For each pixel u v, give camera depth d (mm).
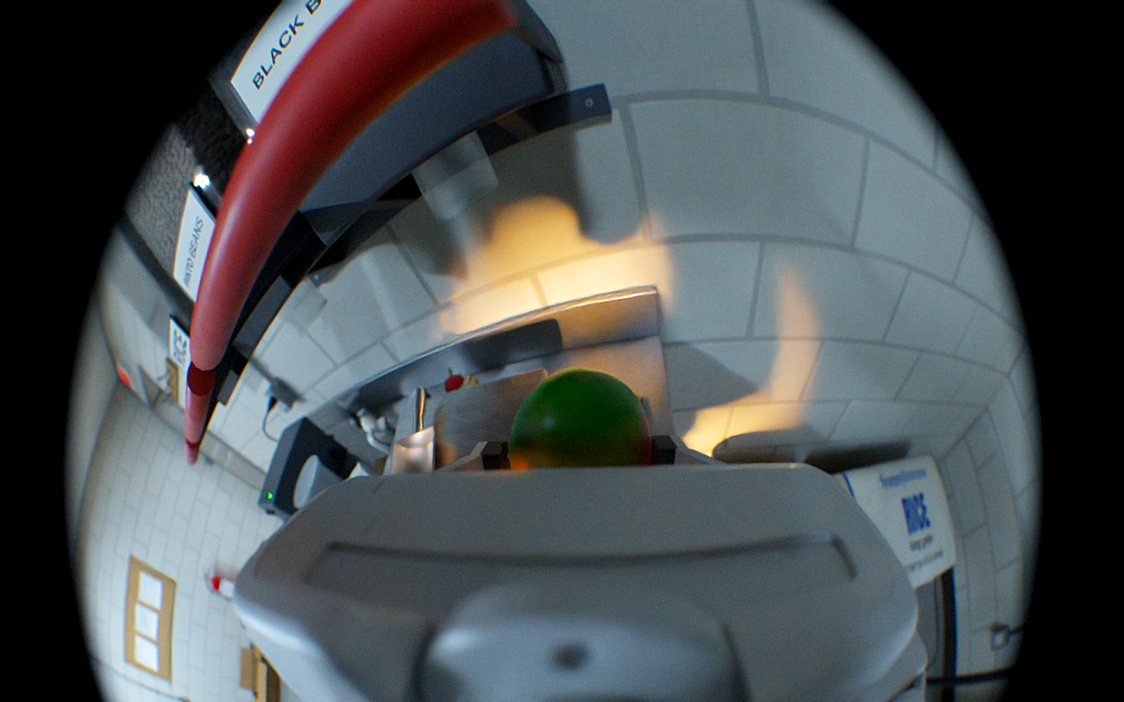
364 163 79
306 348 576
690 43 114
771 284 372
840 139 116
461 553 63
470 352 583
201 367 56
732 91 150
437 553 64
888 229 166
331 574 60
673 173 276
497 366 615
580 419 105
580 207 345
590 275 443
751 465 85
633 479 83
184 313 105
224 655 1301
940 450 488
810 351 455
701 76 149
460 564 64
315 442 623
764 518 62
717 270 386
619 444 109
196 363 52
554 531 67
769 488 72
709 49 112
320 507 79
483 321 541
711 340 512
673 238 362
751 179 244
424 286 470
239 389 696
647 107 206
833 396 531
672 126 220
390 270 432
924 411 409
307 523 70
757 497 70
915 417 448
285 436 609
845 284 301
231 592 1488
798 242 290
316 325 519
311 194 82
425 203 335
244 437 1039
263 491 558
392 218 347
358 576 60
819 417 609
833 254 272
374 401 738
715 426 736
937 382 305
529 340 549
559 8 103
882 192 127
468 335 552
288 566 55
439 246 402
